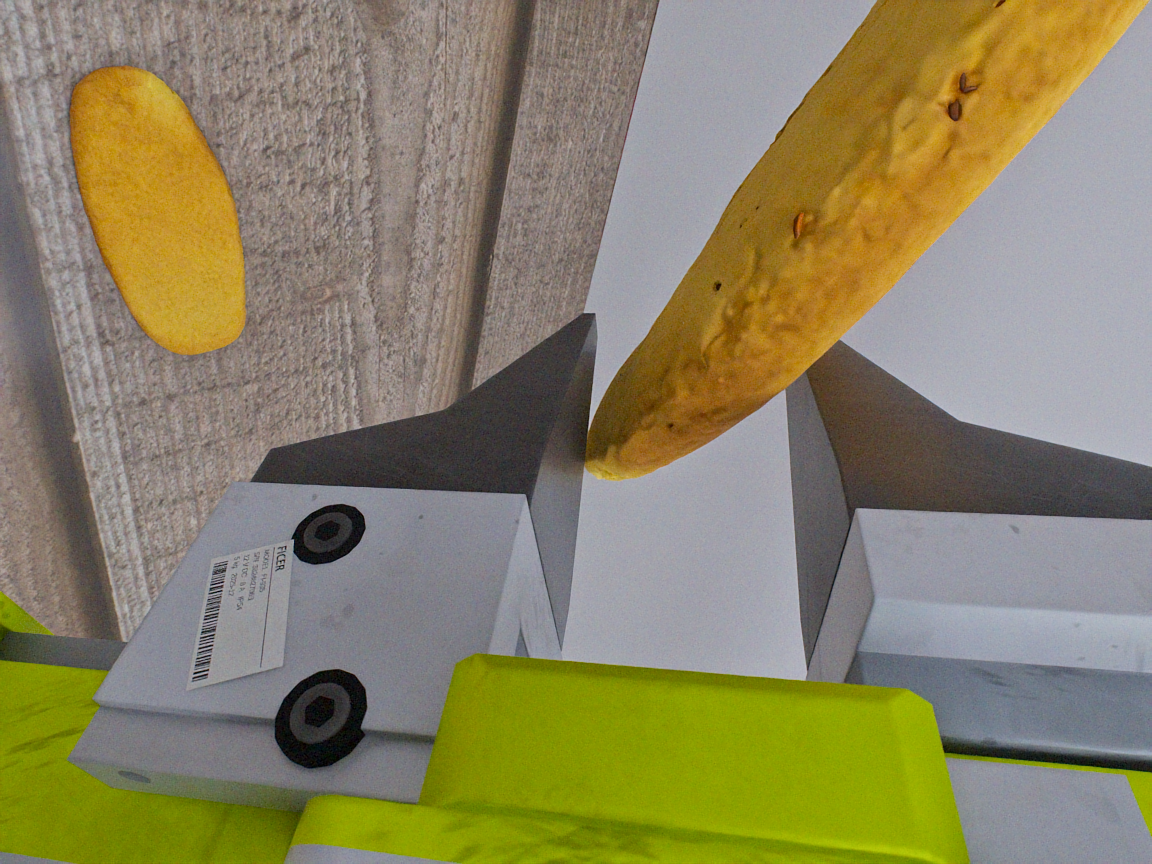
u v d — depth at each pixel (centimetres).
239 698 6.3
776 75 41.1
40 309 30.2
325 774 5.9
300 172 34.9
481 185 43.3
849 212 8.1
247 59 30.7
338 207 37.4
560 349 11.7
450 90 38.4
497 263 47.7
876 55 8.1
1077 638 6.4
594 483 61.7
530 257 49.7
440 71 37.3
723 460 50.9
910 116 7.6
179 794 6.5
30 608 37.1
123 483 37.1
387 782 5.8
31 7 25.0
